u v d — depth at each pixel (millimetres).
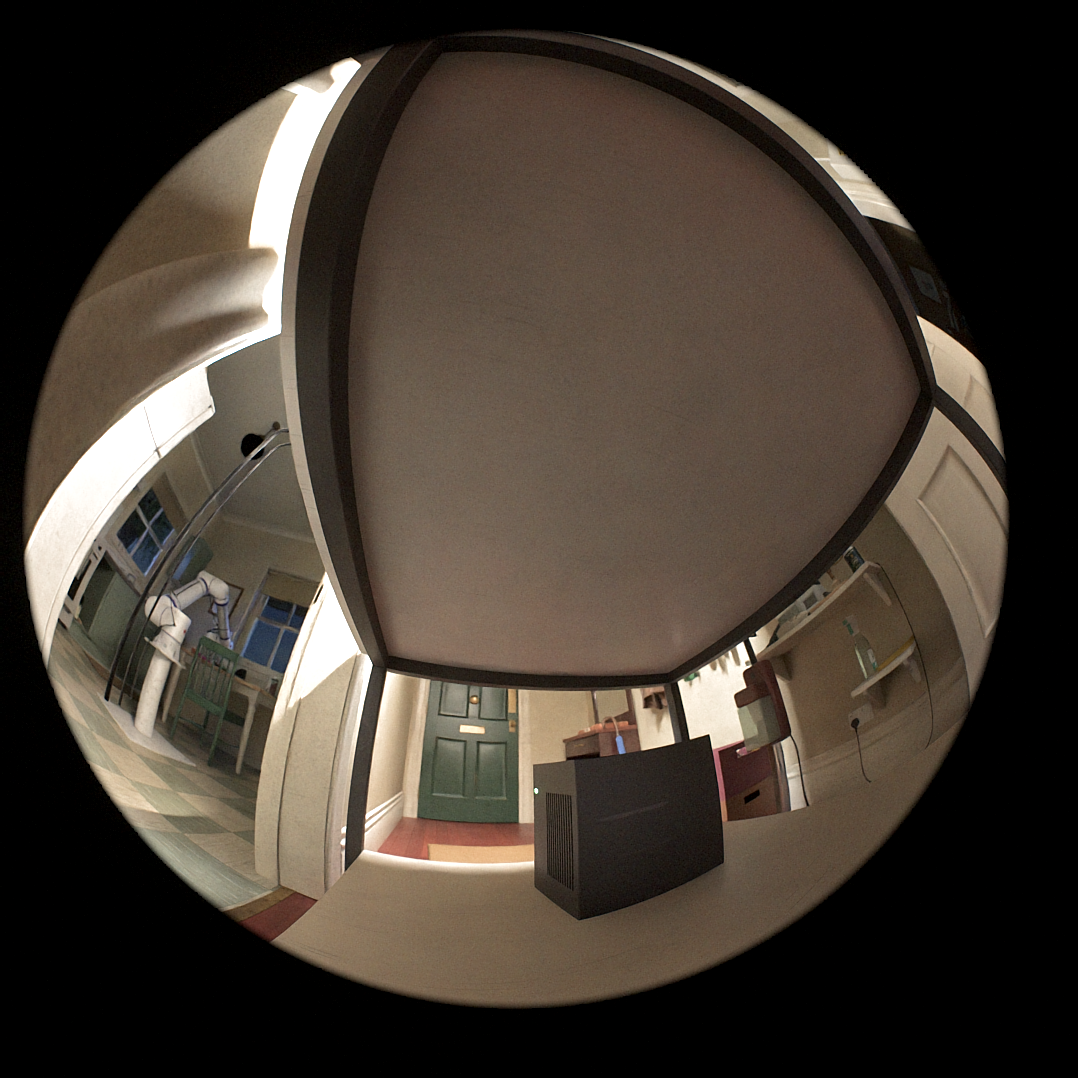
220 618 1468
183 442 1983
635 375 267
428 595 530
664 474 349
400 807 1420
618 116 72
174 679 1059
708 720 1206
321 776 462
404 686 1741
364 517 398
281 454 2466
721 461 331
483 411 298
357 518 393
